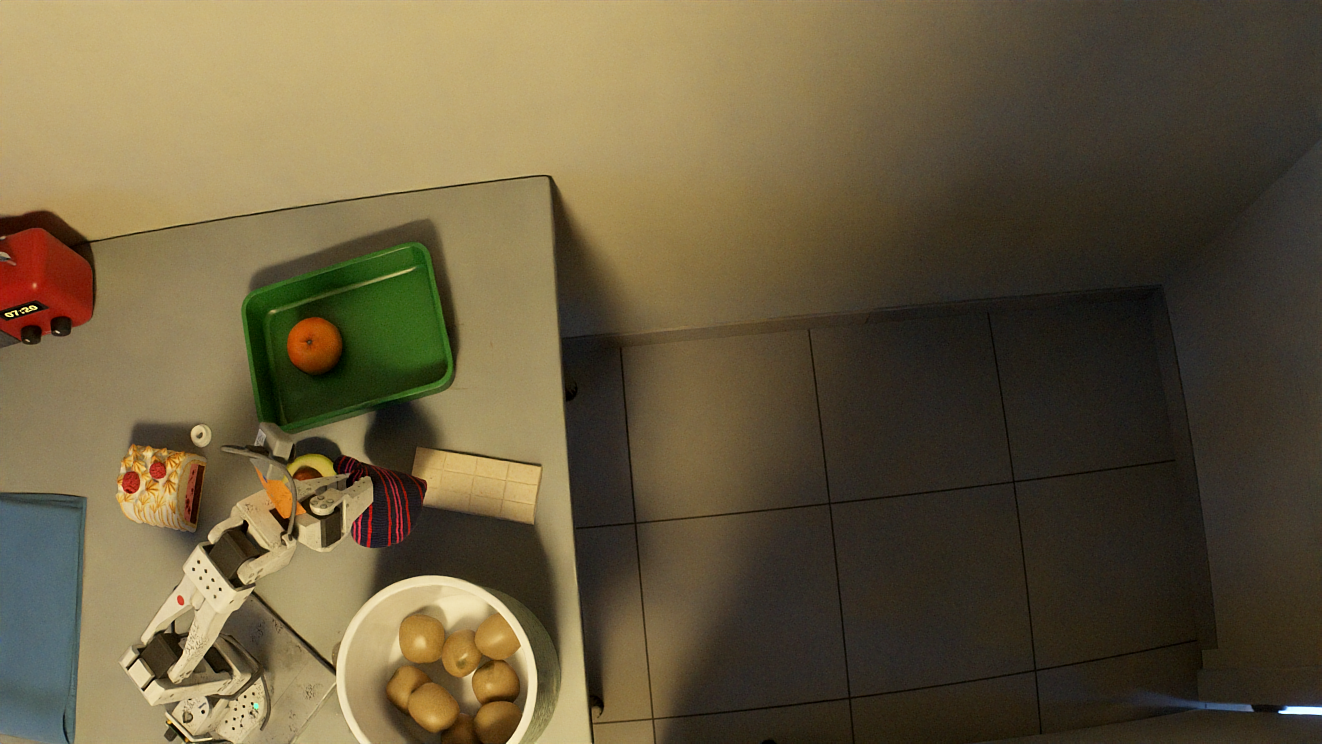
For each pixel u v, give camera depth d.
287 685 1.114
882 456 1.904
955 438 1.907
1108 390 1.918
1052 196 1.446
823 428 1.919
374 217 1.251
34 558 1.160
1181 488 1.861
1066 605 1.832
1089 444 1.896
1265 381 1.525
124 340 1.227
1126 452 1.891
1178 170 1.374
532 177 1.256
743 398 1.936
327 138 1.108
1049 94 1.150
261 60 0.941
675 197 1.361
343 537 0.939
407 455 1.184
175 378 1.213
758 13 0.966
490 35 0.959
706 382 1.944
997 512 1.875
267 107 1.026
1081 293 1.886
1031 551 1.856
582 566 1.876
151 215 1.223
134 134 1.029
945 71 1.092
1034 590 1.840
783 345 1.956
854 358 1.946
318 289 1.216
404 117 1.088
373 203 1.255
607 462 1.917
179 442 1.195
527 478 1.168
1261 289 1.511
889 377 1.936
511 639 1.067
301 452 1.189
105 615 1.150
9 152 1.009
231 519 0.866
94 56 0.877
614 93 1.091
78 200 1.150
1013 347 1.942
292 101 1.023
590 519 1.895
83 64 0.885
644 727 1.809
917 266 1.693
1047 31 1.016
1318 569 1.382
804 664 1.826
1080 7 0.971
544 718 1.060
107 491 1.184
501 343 1.210
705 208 1.404
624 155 1.233
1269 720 1.404
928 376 1.935
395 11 0.900
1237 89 1.141
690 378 1.947
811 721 1.803
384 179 1.223
